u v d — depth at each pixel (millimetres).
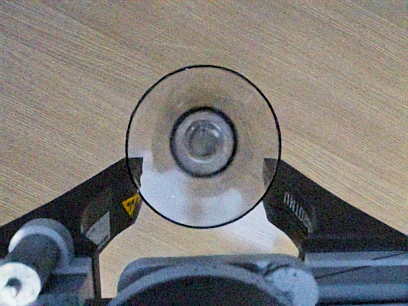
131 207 160
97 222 137
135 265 83
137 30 325
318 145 342
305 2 346
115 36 323
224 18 336
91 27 320
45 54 315
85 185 144
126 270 83
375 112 351
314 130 342
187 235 324
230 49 335
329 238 116
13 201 307
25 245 89
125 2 325
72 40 318
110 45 322
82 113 317
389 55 355
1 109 309
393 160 351
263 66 338
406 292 102
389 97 353
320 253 110
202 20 333
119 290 84
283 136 338
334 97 346
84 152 316
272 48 340
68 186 313
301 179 160
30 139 310
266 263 86
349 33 350
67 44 317
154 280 75
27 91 312
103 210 142
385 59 354
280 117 339
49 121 313
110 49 322
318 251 110
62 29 317
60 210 125
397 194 350
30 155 310
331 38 348
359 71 350
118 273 315
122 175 155
